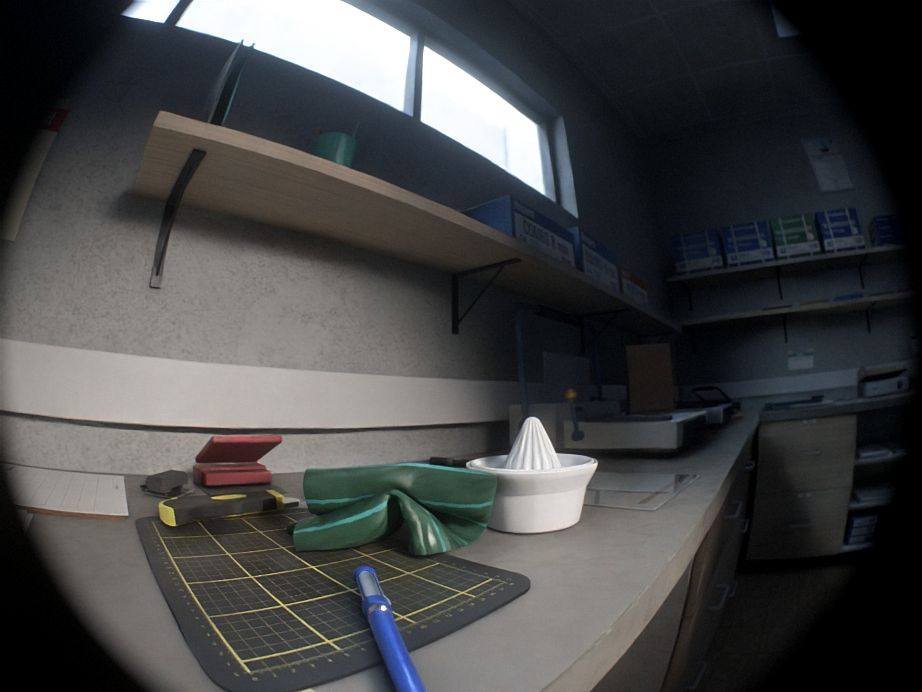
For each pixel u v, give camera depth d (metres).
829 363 1.807
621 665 0.565
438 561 0.298
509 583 0.251
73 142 0.401
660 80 2.122
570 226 1.581
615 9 1.574
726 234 2.131
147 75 0.492
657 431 0.773
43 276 0.385
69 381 0.396
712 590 0.695
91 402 0.421
